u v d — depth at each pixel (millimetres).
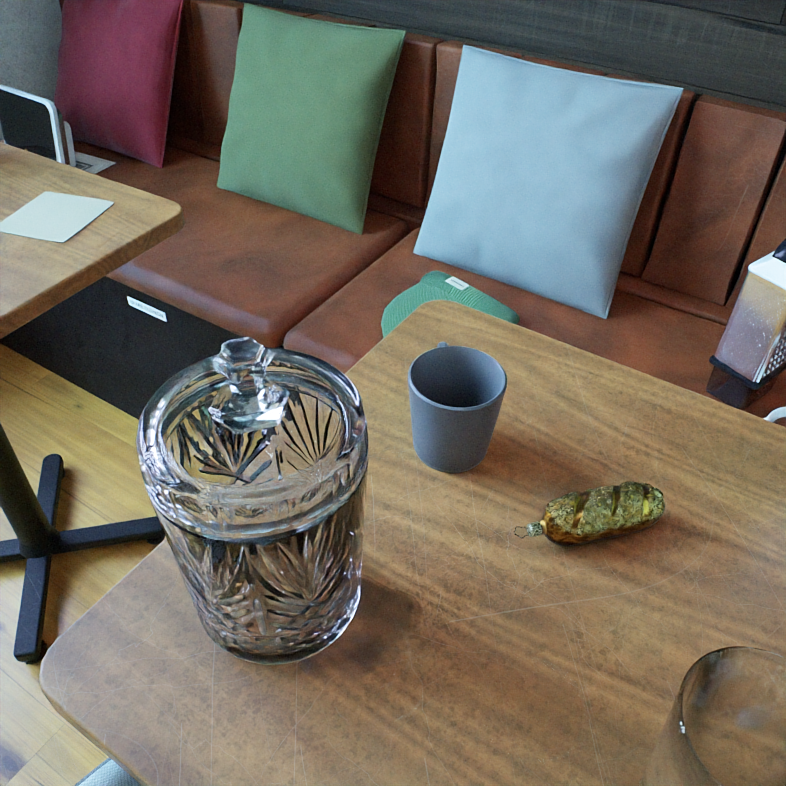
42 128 1584
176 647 534
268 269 1375
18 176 1121
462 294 1275
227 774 466
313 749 480
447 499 646
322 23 1405
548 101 1195
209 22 1608
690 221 1268
